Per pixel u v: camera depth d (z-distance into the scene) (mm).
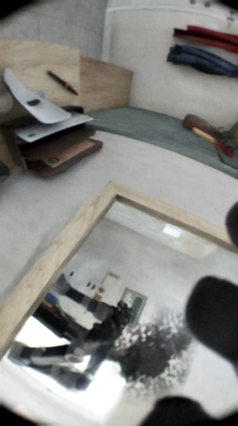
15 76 181
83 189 305
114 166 387
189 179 399
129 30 761
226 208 331
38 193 279
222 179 446
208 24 481
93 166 375
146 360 110
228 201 355
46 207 256
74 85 342
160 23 629
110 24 736
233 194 388
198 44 672
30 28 360
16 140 234
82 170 356
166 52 841
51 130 274
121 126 660
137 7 533
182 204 313
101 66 694
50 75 253
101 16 640
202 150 594
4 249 183
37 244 202
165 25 632
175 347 121
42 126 275
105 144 494
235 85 791
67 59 259
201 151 579
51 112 266
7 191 271
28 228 218
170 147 525
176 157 500
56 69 255
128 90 1170
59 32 533
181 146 539
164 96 1180
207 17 430
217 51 647
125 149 481
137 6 524
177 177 394
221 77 806
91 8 504
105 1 502
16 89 194
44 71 232
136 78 1143
